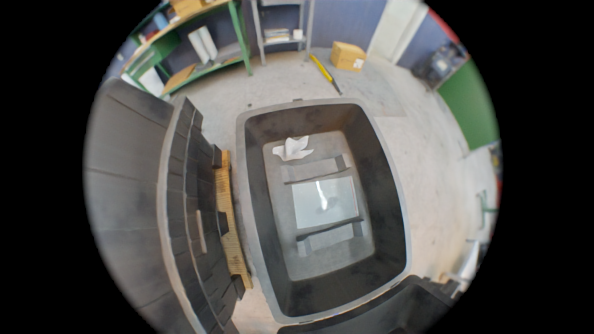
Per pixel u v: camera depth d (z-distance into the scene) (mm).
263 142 742
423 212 702
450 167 835
